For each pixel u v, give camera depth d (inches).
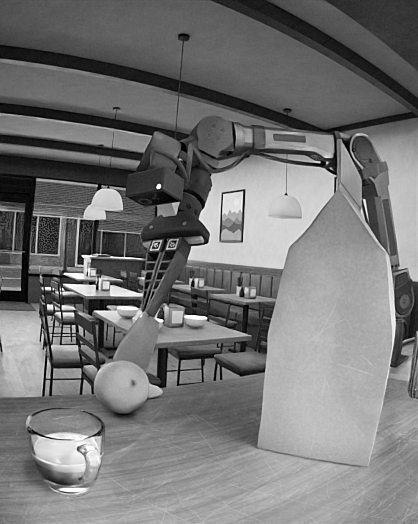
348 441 13.48
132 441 15.30
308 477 12.68
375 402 13.11
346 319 14.11
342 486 11.79
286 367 14.97
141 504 10.70
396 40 21.39
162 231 22.06
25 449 12.98
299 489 11.86
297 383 14.78
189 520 10.03
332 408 14.04
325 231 14.59
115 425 16.71
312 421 14.36
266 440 15.12
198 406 20.04
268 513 10.45
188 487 12.02
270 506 10.86
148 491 11.54
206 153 23.43
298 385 14.76
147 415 18.30
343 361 14.03
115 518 9.73
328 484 12.04
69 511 9.65
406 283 26.57
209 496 11.50
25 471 11.40
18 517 8.68
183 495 11.48
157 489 11.73
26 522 8.55
